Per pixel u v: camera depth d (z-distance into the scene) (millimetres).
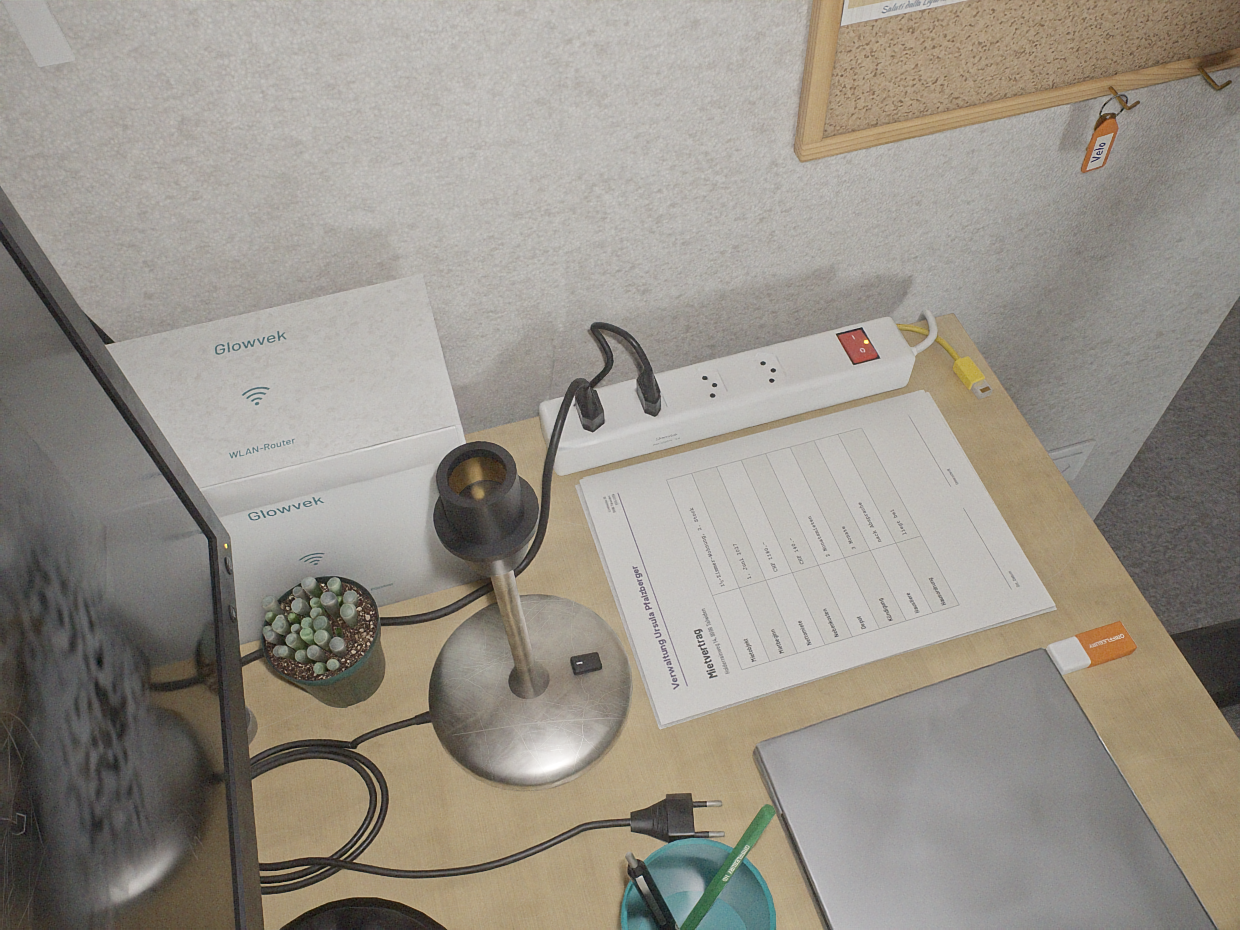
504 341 858
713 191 794
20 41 561
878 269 925
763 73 721
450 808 666
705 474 808
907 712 677
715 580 754
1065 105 831
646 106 714
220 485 591
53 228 656
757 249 859
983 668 694
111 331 733
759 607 740
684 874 598
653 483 805
